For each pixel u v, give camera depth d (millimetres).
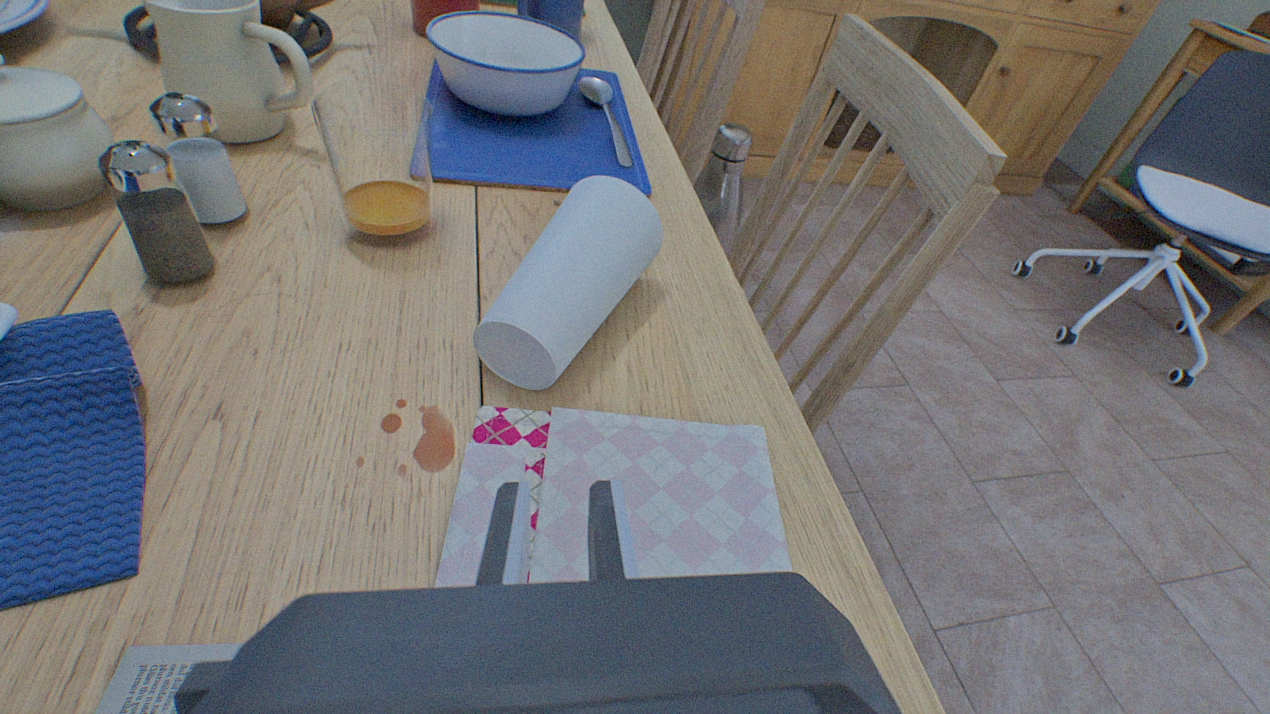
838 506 367
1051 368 1820
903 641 314
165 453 309
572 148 609
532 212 526
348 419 344
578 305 372
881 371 1655
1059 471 1515
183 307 378
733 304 489
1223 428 1775
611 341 431
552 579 296
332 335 385
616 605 108
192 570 273
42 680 235
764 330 882
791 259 1968
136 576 267
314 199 480
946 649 1122
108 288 377
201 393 337
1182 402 1828
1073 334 1883
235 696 88
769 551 324
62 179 397
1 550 261
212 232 430
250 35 464
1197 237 1660
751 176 2311
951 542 1296
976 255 2233
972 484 1426
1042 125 2483
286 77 611
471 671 93
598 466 348
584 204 416
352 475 320
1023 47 2210
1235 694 1173
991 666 1116
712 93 989
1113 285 2277
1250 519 1525
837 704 100
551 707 91
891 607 327
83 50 571
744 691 96
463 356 394
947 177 568
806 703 95
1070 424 1652
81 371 301
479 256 471
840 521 360
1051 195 2786
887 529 1288
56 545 267
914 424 1532
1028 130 2484
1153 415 1753
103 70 553
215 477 305
